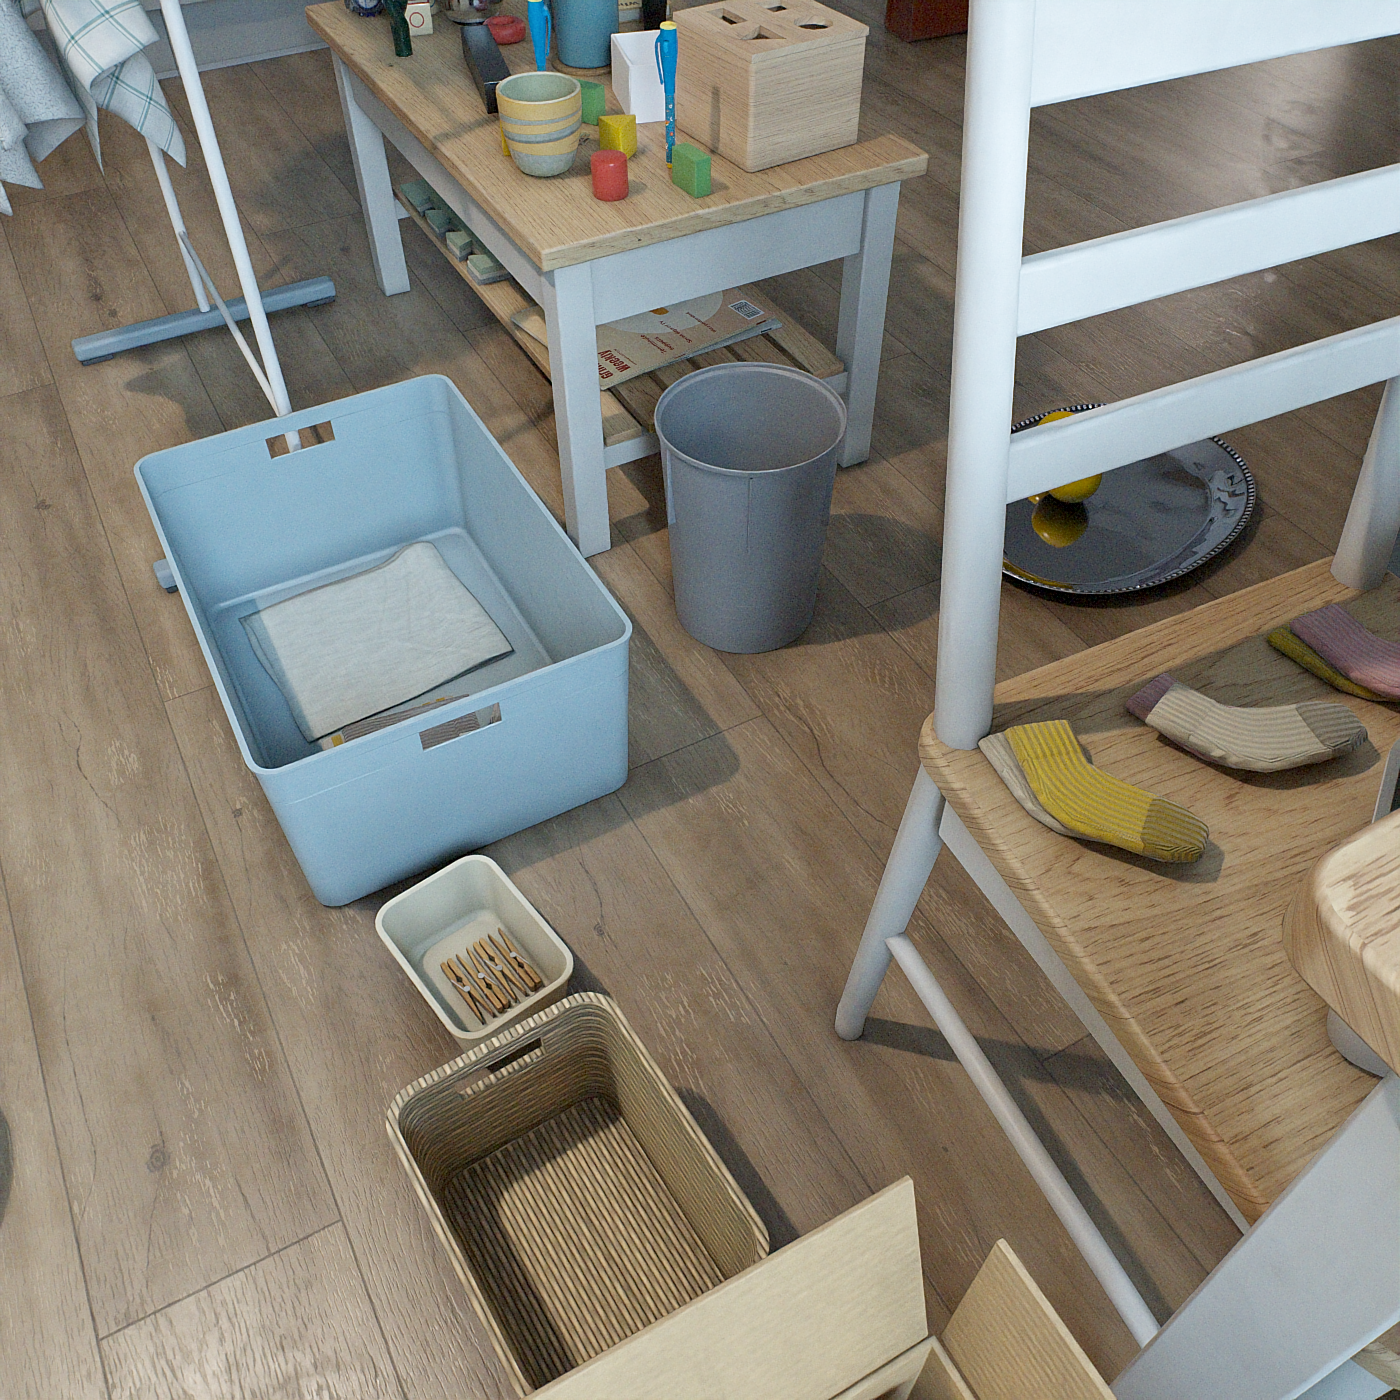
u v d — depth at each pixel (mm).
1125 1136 1028
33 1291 942
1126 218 2163
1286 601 809
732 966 1140
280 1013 1106
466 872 1138
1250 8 544
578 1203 984
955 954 1148
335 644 1418
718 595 1354
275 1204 989
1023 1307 493
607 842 1236
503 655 1408
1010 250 544
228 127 2434
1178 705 714
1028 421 1685
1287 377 683
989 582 651
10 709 1360
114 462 1672
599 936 1162
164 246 2094
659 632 1443
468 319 1926
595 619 1210
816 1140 1027
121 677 1394
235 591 1466
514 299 1655
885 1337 564
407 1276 952
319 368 1831
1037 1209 987
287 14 2652
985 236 539
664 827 1249
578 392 1364
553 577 1289
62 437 1713
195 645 1429
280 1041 1087
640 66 1373
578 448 1415
